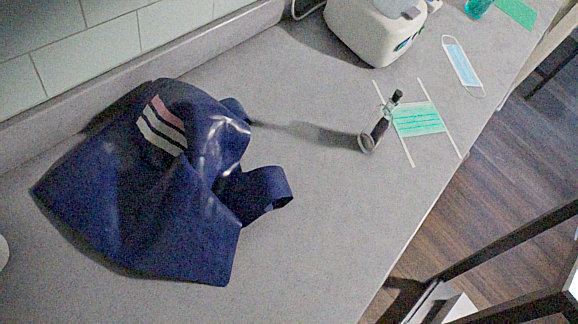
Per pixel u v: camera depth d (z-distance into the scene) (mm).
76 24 440
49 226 464
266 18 745
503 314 761
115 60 525
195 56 642
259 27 746
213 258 481
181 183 481
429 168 707
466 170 2042
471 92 874
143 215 484
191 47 617
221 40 672
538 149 2330
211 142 522
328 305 517
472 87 885
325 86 739
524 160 2233
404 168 689
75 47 459
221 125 534
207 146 515
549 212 1030
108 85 524
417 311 1368
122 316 438
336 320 509
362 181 645
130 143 551
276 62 734
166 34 573
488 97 884
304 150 643
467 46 974
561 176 2260
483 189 2005
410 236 615
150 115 534
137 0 487
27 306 415
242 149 574
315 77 744
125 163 527
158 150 527
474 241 1805
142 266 456
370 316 1463
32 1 382
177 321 452
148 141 524
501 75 951
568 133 2521
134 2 486
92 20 454
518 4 1202
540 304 682
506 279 1744
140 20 514
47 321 413
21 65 418
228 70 686
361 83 775
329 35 826
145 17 517
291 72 731
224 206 497
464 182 1990
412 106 783
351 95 747
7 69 408
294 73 732
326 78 752
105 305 438
